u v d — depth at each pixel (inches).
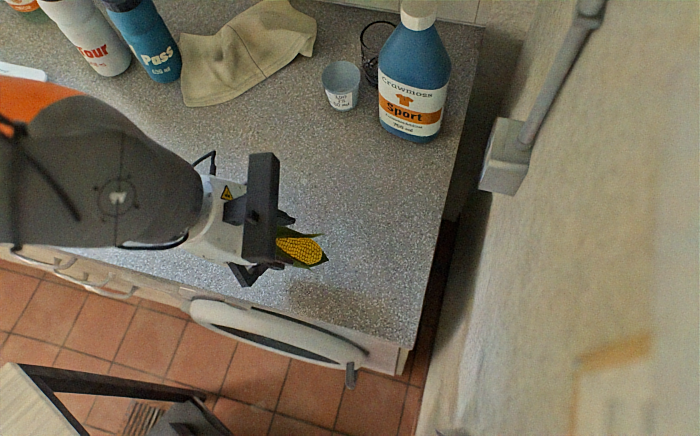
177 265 29.63
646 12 10.81
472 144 49.61
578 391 8.70
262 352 62.63
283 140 32.73
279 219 25.93
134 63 36.23
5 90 14.52
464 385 24.98
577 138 13.93
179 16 37.82
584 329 9.87
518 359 14.80
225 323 38.97
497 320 19.82
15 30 38.08
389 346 37.42
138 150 15.09
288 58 35.24
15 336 65.67
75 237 14.28
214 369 62.19
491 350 19.63
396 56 25.78
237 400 60.51
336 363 47.57
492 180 22.24
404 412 58.70
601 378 7.82
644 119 9.33
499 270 22.20
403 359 45.24
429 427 39.34
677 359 5.74
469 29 35.44
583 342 9.76
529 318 14.61
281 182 31.46
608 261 9.44
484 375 19.92
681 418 5.47
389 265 28.74
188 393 55.04
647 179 8.54
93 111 15.19
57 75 36.21
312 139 32.61
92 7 31.60
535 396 12.17
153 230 18.17
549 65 21.78
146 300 66.45
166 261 29.78
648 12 10.69
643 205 8.45
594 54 14.27
